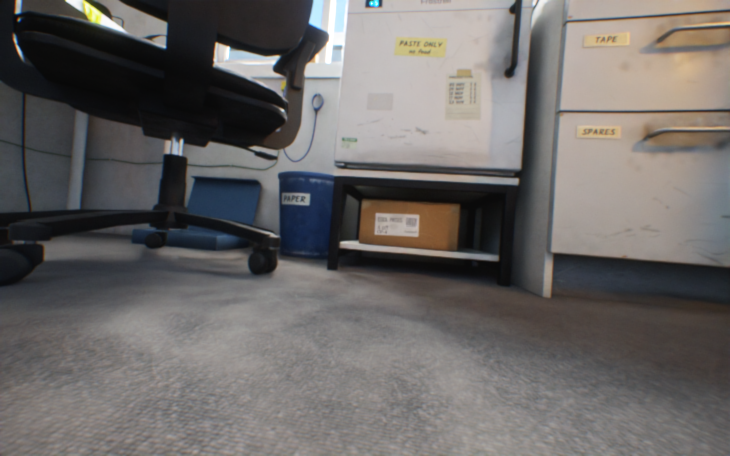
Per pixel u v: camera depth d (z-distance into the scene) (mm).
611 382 253
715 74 583
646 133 594
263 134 850
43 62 534
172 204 712
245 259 870
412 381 227
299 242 1037
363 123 773
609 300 650
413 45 762
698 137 582
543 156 672
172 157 713
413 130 754
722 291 628
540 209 667
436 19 756
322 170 1322
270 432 159
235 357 243
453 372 247
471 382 232
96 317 310
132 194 1449
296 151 1341
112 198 1464
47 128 1342
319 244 1049
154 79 556
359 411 184
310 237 1036
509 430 177
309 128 1337
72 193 1352
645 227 588
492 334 354
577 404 213
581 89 613
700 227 577
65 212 654
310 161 1331
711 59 585
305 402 189
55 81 608
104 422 159
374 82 772
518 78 724
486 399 209
